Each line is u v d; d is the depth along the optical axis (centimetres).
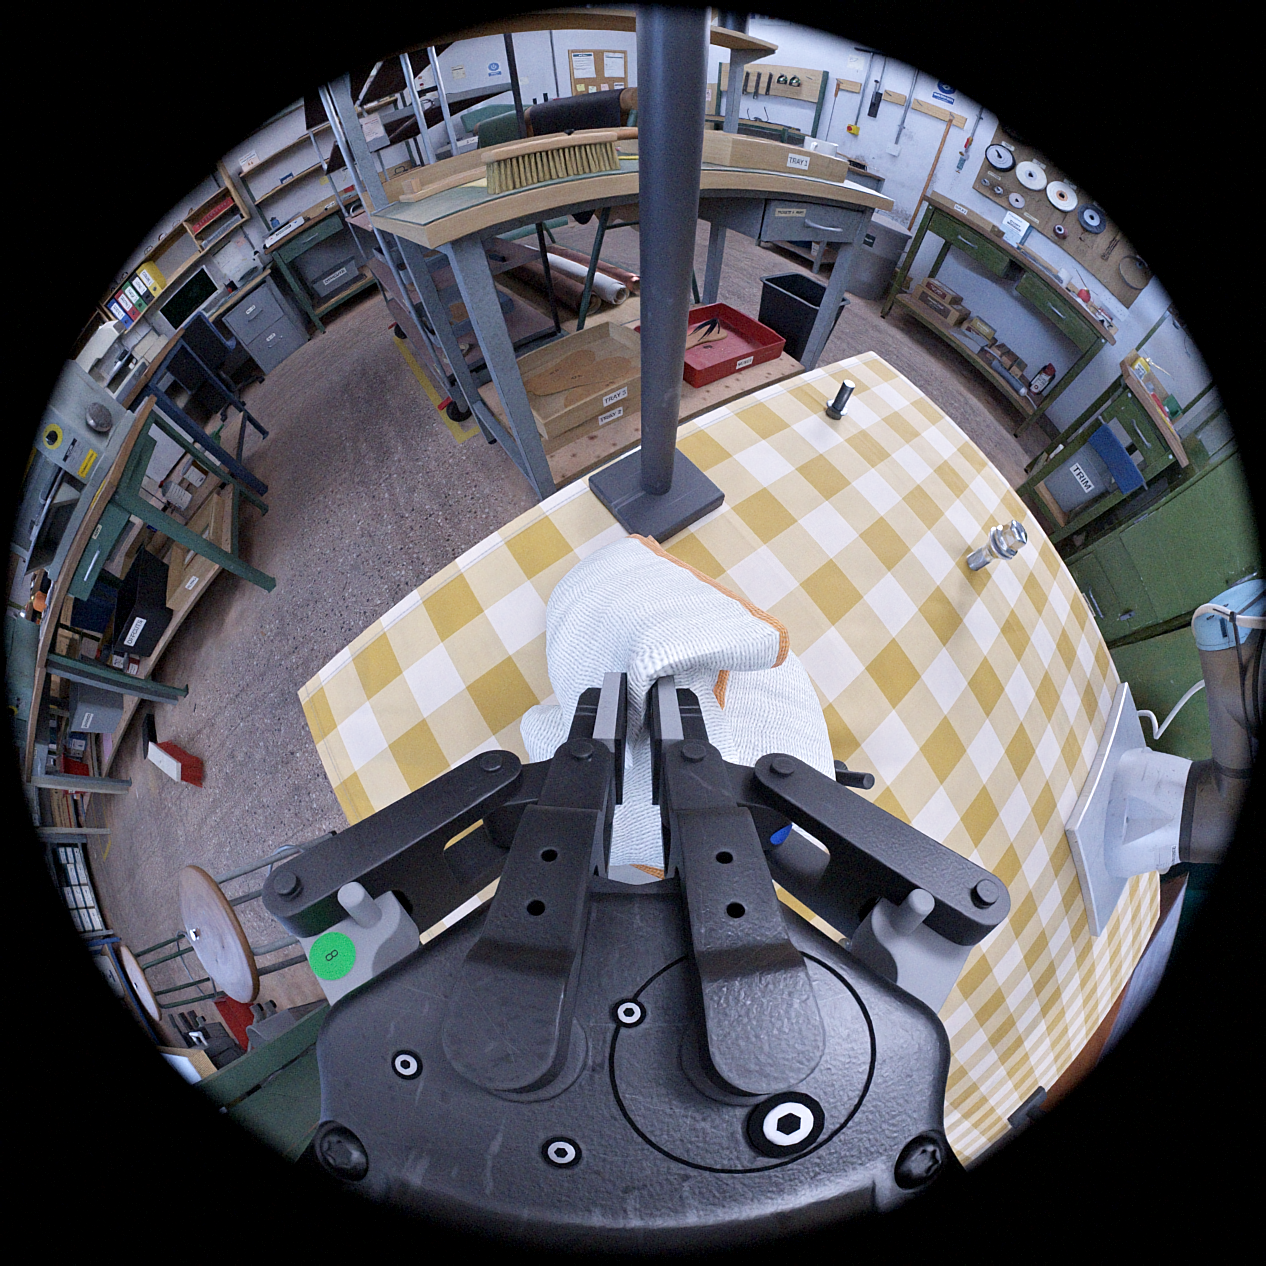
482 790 6.6
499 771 7.1
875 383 26.5
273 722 90.0
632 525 20.7
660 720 9.2
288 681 93.8
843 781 15.8
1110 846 12.0
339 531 108.4
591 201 29.7
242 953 28.8
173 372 79.0
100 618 68.0
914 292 125.4
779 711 15.7
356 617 99.2
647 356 12.3
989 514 22.7
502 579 21.3
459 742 18.8
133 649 62.1
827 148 30.8
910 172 71.5
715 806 6.4
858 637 20.0
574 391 83.6
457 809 6.0
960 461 24.2
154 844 69.4
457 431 118.0
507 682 19.6
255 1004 52.9
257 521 113.4
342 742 18.7
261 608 101.4
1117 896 10.6
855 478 23.1
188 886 30.9
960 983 12.9
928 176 64.2
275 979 61.5
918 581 20.9
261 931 67.5
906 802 17.3
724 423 24.4
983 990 12.3
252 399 148.1
